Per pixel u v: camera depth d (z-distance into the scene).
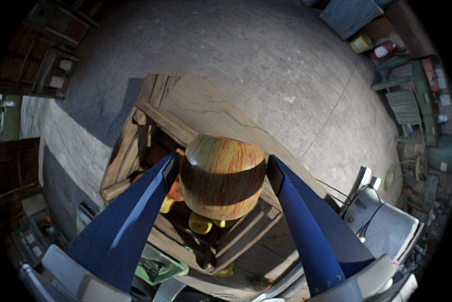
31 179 1.213
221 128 0.405
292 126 1.141
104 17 1.048
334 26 0.857
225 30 1.061
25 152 0.941
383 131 1.053
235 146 0.094
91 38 1.101
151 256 0.432
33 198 1.180
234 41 1.074
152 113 0.241
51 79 0.867
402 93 0.532
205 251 0.353
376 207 0.256
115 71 1.157
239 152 0.092
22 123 1.469
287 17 0.991
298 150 1.162
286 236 0.438
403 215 0.137
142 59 1.131
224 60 1.104
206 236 0.420
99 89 1.189
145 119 0.253
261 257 0.454
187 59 1.117
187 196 0.101
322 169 1.168
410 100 0.455
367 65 0.964
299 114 1.125
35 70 0.582
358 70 0.997
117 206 0.050
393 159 1.075
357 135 1.100
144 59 1.131
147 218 0.062
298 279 0.471
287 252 0.447
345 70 1.021
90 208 1.378
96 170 1.306
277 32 1.032
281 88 1.107
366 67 0.972
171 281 0.829
